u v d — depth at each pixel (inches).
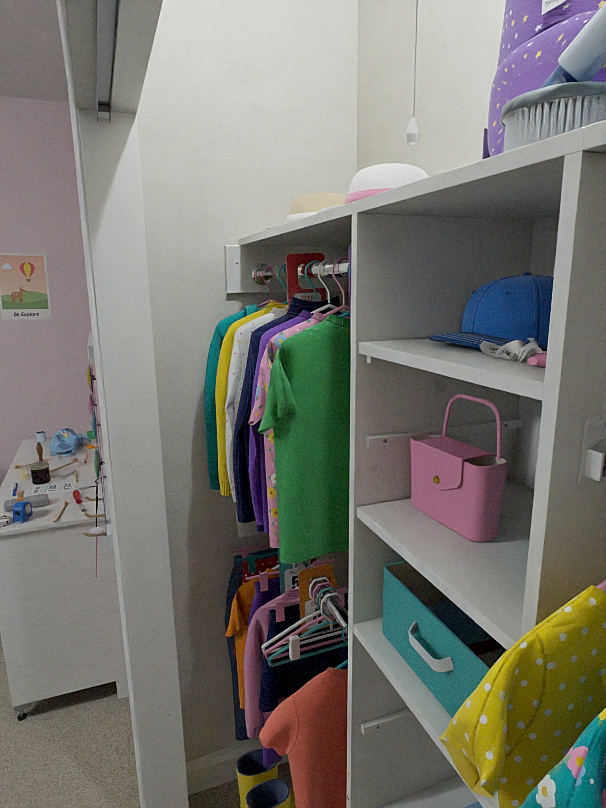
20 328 135.23
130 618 55.12
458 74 42.52
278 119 55.90
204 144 53.86
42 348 137.99
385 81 52.71
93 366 143.30
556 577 20.33
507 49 27.83
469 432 36.79
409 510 34.58
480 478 29.00
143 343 49.91
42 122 127.75
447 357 25.70
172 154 53.00
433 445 32.14
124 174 46.40
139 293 48.87
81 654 81.32
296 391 36.12
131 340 49.48
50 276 135.20
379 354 30.44
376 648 34.80
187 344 57.42
